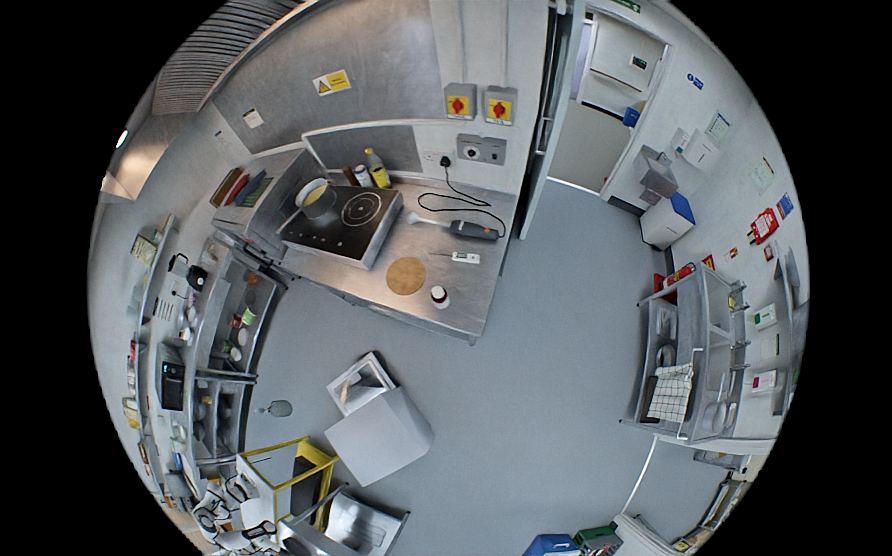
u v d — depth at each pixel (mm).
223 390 1309
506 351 1651
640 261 1771
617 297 1684
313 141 947
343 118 777
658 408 846
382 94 637
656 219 1565
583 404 1422
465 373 1625
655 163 1220
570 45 420
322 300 1955
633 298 1657
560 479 1209
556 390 1498
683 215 1209
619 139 2524
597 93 2563
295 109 711
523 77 457
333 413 1578
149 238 550
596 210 2022
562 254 1881
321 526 1018
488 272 921
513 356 1632
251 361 1797
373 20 309
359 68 514
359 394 1510
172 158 532
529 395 1513
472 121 691
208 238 1280
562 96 689
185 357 927
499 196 1026
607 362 1508
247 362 1591
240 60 248
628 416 1301
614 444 1234
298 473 1155
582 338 1610
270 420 1556
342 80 566
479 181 997
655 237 1666
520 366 1599
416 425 1286
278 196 932
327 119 786
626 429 1260
